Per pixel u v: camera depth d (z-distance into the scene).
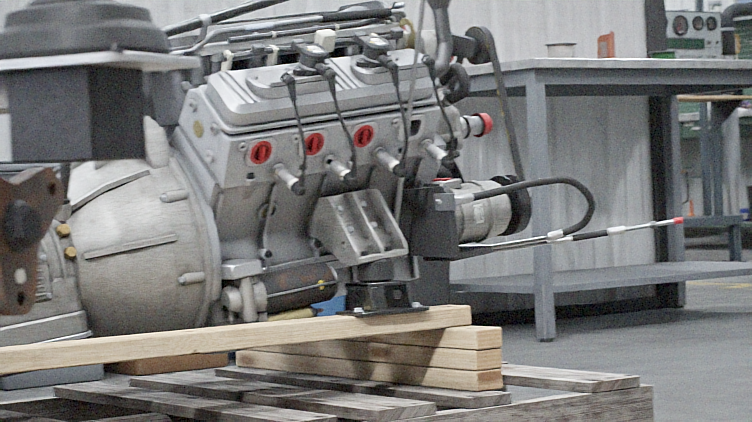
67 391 3.618
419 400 3.291
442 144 3.431
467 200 3.312
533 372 3.541
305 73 3.161
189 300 3.158
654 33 6.882
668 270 6.256
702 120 10.276
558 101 6.590
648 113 6.885
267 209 3.245
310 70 3.156
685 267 6.408
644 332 5.872
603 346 5.446
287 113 3.147
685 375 4.568
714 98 9.635
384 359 3.472
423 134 3.362
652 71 5.945
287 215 3.297
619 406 3.369
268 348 3.811
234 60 3.147
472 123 3.518
